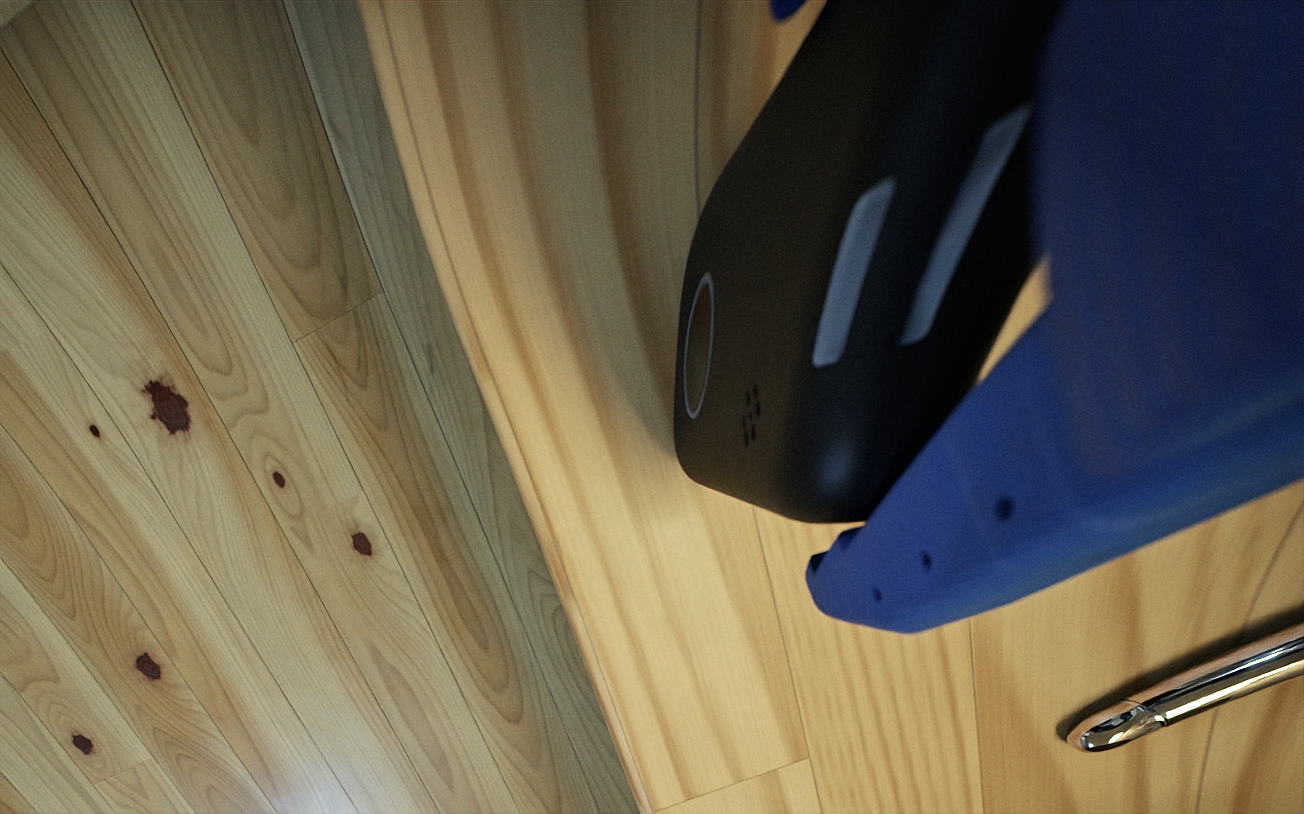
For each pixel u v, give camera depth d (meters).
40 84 0.652
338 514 0.794
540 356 0.119
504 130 0.107
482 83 0.105
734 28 0.105
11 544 0.808
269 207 0.662
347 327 0.701
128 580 0.830
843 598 0.077
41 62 0.648
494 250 0.112
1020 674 0.150
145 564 0.821
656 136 0.108
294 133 0.645
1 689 0.900
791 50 0.106
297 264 0.678
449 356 0.714
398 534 0.806
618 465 0.128
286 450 0.759
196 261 0.680
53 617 0.852
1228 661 0.145
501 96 0.106
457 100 0.106
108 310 0.700
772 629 0.144
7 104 0.658
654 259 0.113
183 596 0.841
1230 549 0.139
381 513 0.794
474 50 0.105
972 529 0.053
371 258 0.675
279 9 0.626
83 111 0.653
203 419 0.742
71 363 0.721
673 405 0.123
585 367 0.120
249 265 0.679
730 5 0.105
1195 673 0.146
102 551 0.812
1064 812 0.168
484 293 0.115
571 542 0.135
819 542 0.135
